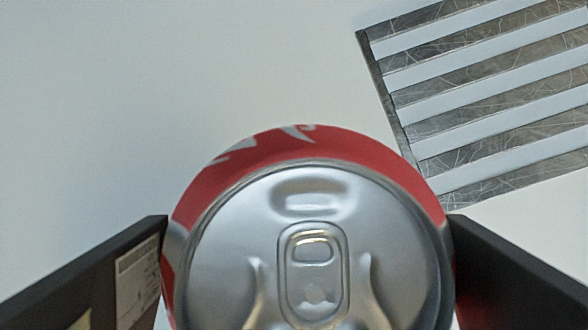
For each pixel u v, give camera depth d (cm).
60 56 31.0
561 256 25.6
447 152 26.9
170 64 30.1
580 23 27.9
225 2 30.5
